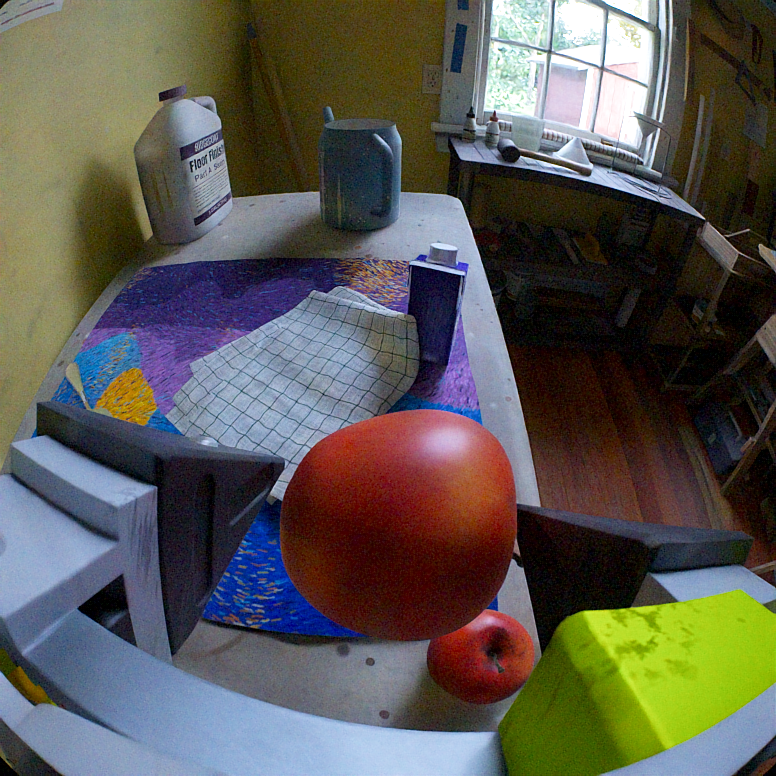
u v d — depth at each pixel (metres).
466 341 0.428
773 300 1.045
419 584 0.067
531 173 0.934
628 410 1.314
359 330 0.404
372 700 0.196
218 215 0.618
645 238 1.310
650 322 1.326
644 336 1.377
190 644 0.209
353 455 0.080
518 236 1.198
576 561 0.055
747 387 1.019
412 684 0.205
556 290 1.553
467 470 0.076
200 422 0.332
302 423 0.333
